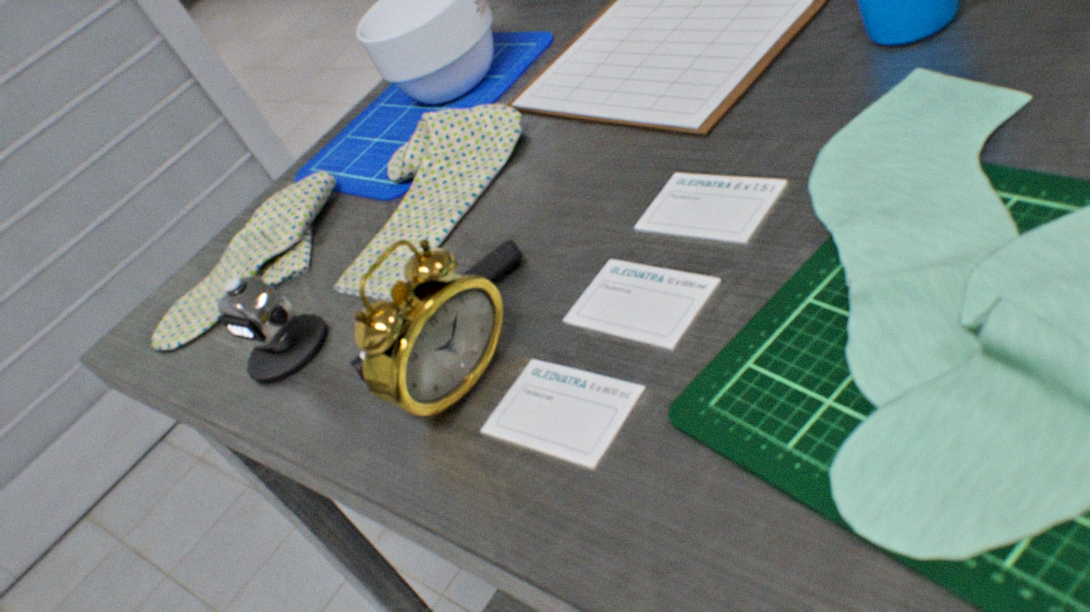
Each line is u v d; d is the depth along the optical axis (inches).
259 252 30.39
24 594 78.34
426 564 62.08
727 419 18.07
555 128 29.63
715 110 26.14
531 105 31.08
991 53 22.94
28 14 74.39
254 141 87.92
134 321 32.17
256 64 154.23
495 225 27.01
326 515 37.45
